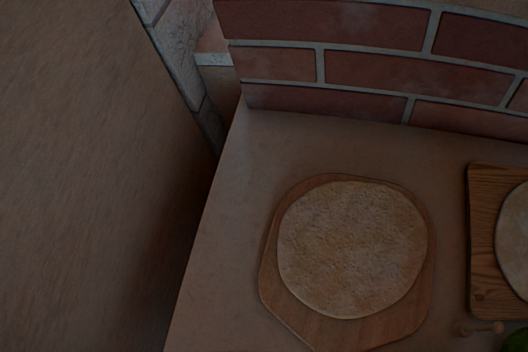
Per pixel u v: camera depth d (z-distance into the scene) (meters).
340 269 0.394
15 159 0.296
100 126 0.422
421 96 0.424
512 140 0.437
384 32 0.345
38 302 0.338
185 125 0.658
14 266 0.303
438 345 0.346
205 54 0.606
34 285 0.332
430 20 0.314
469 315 0.353
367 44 0.368
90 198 0.421
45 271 0.349
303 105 0.506
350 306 0.371
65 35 0.331
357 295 0.376
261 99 0.516
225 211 0.474
